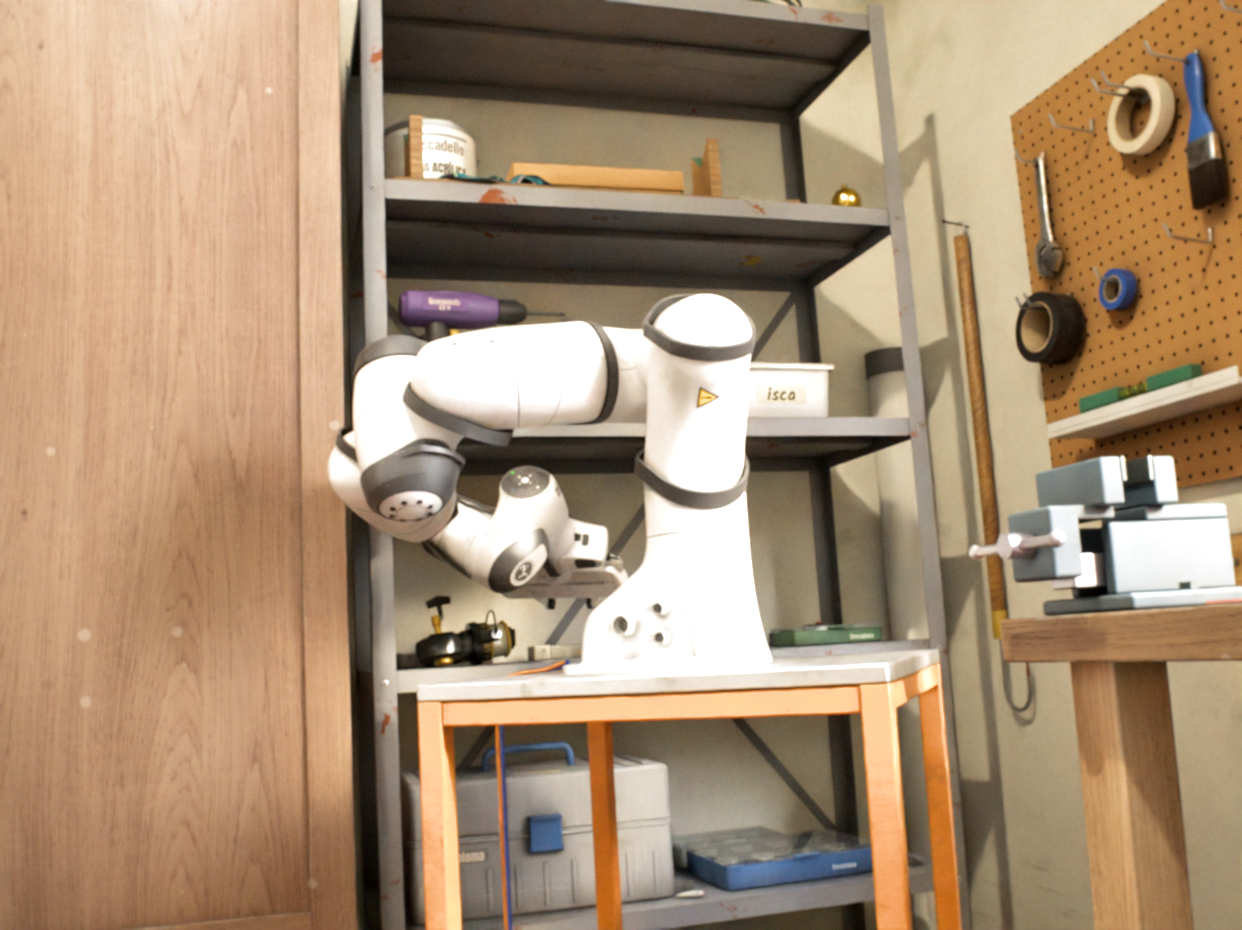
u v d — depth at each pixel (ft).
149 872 4.510
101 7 4.998
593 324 4.153
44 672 4.519
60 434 4.677
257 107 5.125
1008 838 6.789
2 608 4.512
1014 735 6.735
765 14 6.522
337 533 4.905
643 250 7.012
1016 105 6.641
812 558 7.478
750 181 7.795
